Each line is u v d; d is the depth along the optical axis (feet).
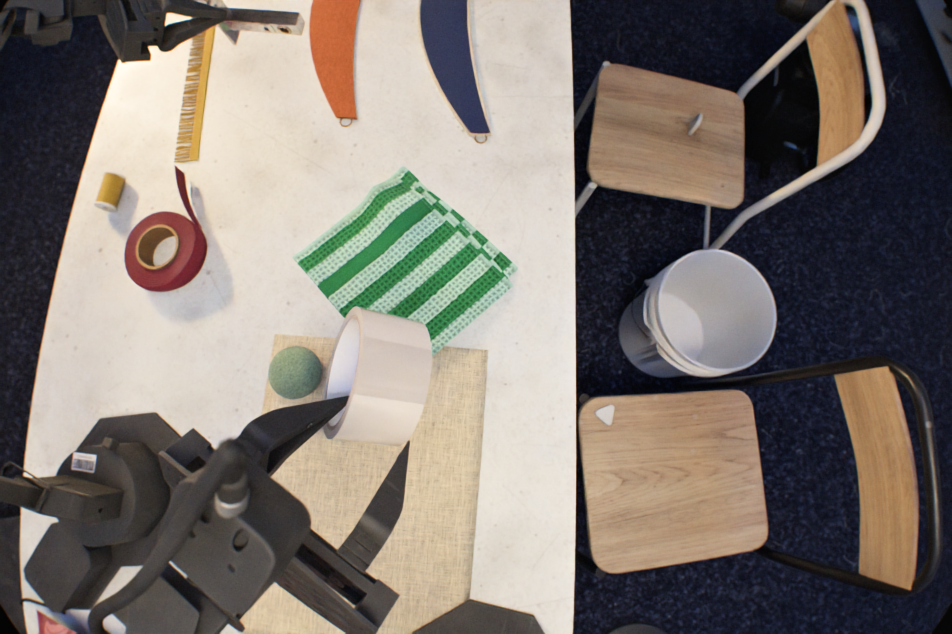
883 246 5.113
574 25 5.674
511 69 2.518
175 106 2.437
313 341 2.163
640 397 3.197
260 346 2.157
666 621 4.204
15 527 3.912
